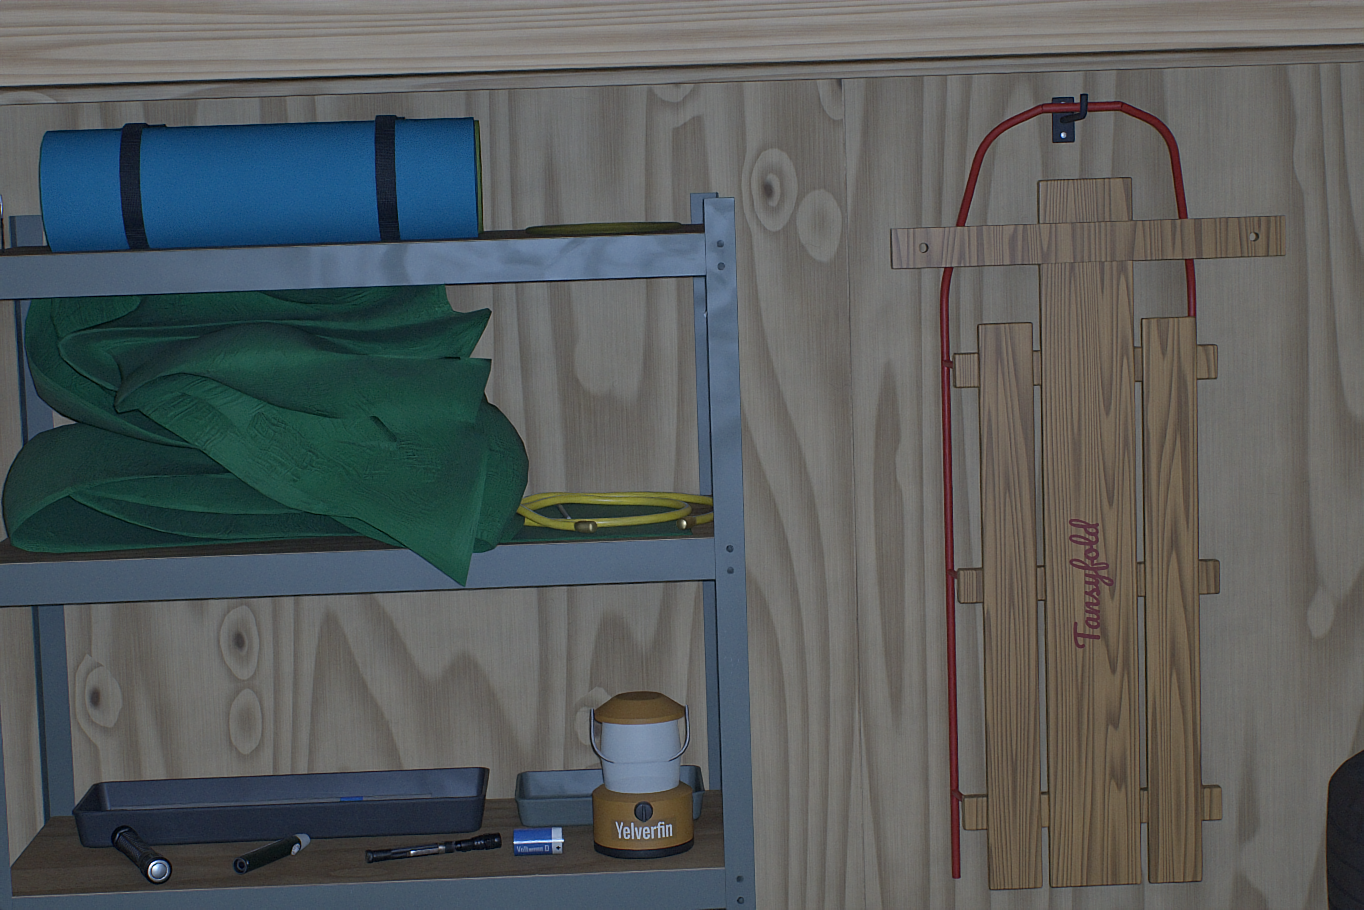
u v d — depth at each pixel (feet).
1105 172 11.986
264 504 10.713
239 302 11.223
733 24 9.260
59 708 12.044
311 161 10.711
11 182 11.821
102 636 12.044
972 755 12.241
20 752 12.085
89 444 11.099
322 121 11.841
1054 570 11.648
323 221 10.775
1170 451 11.608
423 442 10.675
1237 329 12.080
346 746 12.135
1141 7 9.303
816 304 12.002
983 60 11.791
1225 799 12.304
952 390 12.063
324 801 11.918
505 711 12.144
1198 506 12.105
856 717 12.203
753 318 11.998
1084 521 11.627
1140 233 11.433
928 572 12.146
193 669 12.074
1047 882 12.315
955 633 12.131
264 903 10.794
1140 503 12.147
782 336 12.011
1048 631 11.677
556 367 11.990
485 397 11.278
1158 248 11.443
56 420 11.936
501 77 11.725
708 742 12.165
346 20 9.213
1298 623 12.230
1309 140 12.003
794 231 11.964
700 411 12.007
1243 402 12.116
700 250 10.583
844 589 12.140
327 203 10.730
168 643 12.058
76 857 11.345
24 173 11.819
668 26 9.253
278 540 11.023
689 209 11.938
